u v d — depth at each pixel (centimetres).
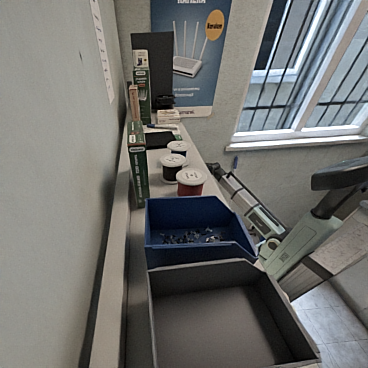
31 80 15.0
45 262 14.9
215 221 31.1
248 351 19.4
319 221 62.9
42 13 17.7
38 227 14.3
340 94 270.6
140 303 23.7
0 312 10.3
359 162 50.0
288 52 228.2
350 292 177.0
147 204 26.5
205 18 87.9
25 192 13.2
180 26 89.2
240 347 19.6
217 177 117.2
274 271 89.0
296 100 265.5
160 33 71.3
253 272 21.6
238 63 101.9
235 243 20.6
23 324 11.9
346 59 239.8
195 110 117.8
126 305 23.4
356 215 166.3
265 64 235.3
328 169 53.7
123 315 20.9
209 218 30.4
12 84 12.7
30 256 13.1
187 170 37.3
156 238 30.9
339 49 105.1
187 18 87.4
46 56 17.8
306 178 168.7
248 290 24.0
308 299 190.8
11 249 11.4
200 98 112.9
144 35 71.5
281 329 20.2
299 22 209.1
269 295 21.6
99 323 19.3
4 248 10.9
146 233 22.0
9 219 11.5
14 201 12.0
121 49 93.8
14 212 11.9
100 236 31.0
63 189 19.0
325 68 112.0
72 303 18.9
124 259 25.0
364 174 47.3
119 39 91.0
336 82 258.5
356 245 73.6
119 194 35.7
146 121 73.4
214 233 31.3
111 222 30.2
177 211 28.9
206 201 27.5
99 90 39.3
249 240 25.4
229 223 31.6
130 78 103.0
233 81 108.0
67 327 17.5
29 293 12.7
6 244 11.1
